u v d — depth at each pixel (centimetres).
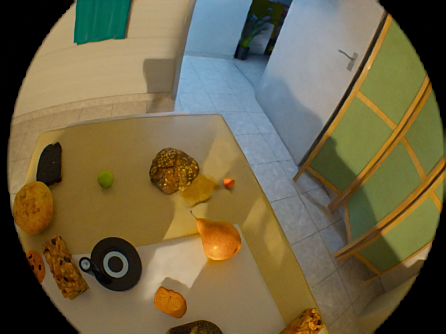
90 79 132.3
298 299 33.9
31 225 21.4
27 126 111.0
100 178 36.5
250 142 173.9
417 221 65.9
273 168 160.8
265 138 183.8
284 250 41.3
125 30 111.8
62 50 96.6
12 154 88.3
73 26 87.4
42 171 32.4
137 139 50.6
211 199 45.3
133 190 41.0
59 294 20.1
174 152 45.9
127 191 40.3
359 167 117.8
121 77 146.7
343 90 116.2
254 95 235.7
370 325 70.5
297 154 169.9
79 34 91.5
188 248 36.4
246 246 39.8
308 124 154.3
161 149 50.7
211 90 215.9
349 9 88.6
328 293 99.7
